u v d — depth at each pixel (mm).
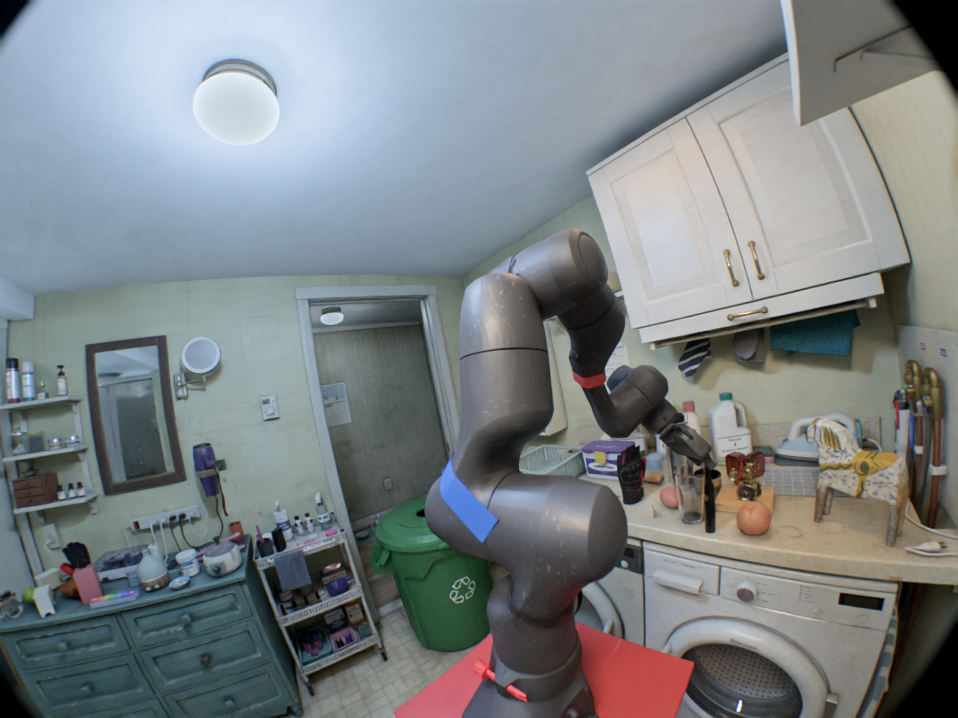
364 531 2735
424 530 1305
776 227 587
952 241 199
